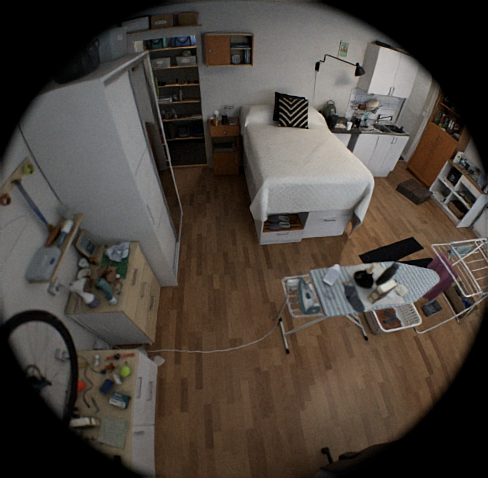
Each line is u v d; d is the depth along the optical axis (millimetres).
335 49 2828
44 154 1188
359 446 1507
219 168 3772
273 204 2338
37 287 1200
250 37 2620
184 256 2764
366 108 3421
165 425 1631
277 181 2152
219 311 2303
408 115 4823
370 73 2872
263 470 1433
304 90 3271
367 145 3467
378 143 3451
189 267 2657
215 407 1737
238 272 2620
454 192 3171
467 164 2936
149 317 1964
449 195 3273
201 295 2419
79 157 1250
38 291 1204
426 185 3872
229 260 2733
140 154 1657
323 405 1743
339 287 1492
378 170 3876
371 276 1519
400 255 2809
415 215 3355
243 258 2755
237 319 2250
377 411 1682
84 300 1369
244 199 3519
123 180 1419
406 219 3285
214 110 3279
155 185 2034
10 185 997
